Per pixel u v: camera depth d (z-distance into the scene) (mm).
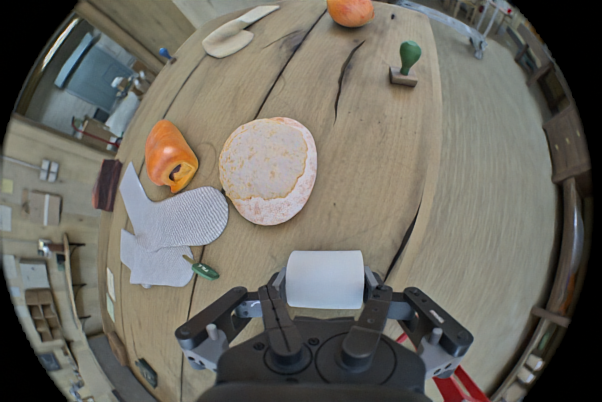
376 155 168
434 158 152
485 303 680
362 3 136
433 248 885
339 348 54
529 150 624
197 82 264
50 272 447
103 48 1541
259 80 221
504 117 744
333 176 176
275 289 107
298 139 154
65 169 597
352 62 189
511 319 520
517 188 687
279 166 147
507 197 725
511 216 696
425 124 157
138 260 218
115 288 270
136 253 219
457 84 915
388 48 179
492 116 796
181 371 195
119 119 2403
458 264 815
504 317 565
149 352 221
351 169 173
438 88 155
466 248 812
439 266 856
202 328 64
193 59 295
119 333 264
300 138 156
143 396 184
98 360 173
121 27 444
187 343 54
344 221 168
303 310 165
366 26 194
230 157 155
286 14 246
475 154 849
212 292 193
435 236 891
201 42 310
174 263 211
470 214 831
